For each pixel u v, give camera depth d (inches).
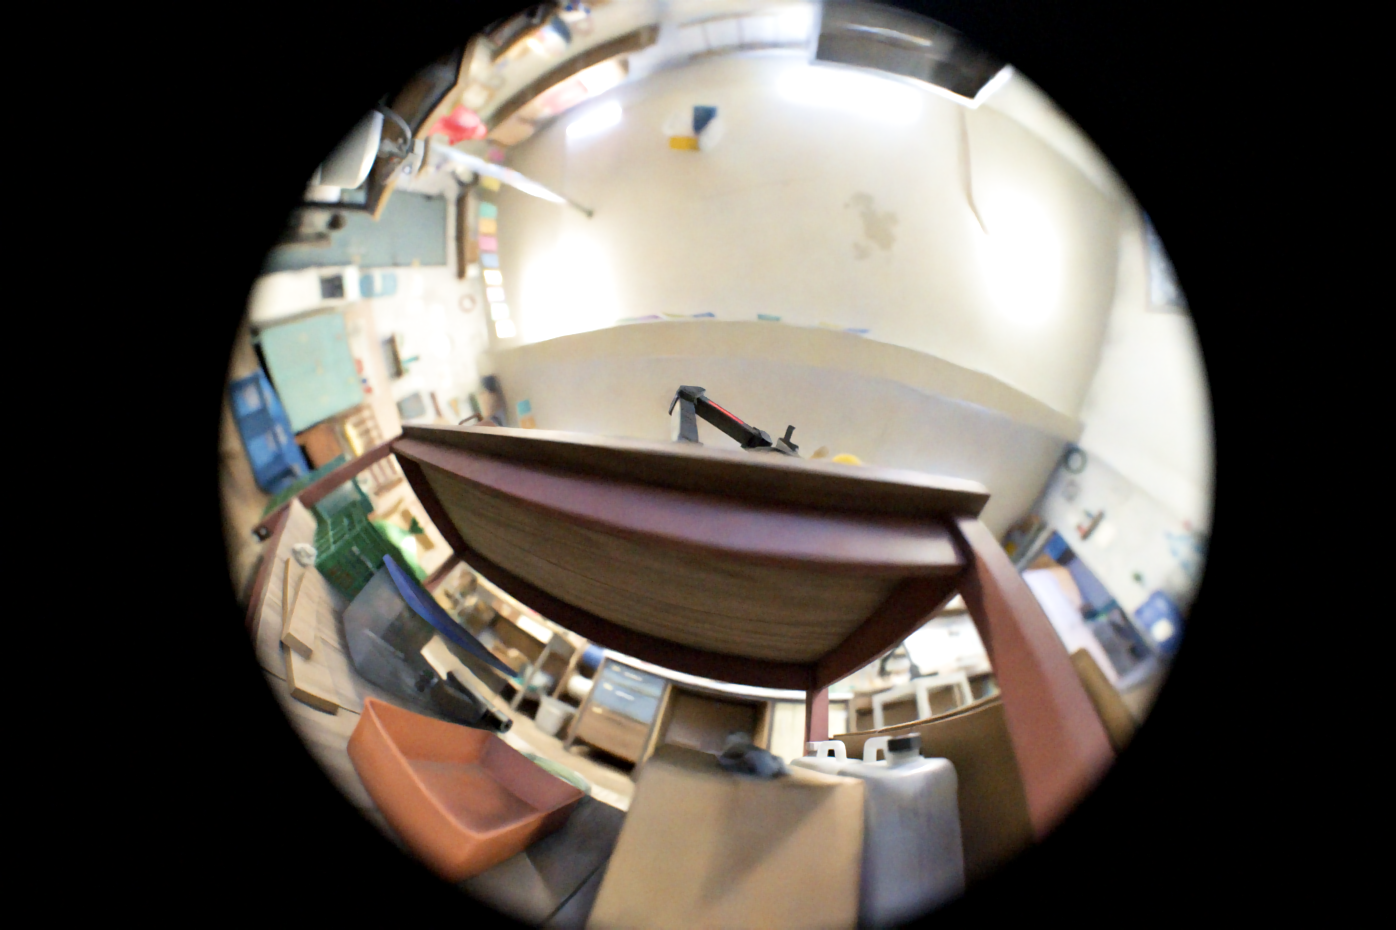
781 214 48.37
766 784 4.79
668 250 60.14
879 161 29.31
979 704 4.56
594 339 72.12
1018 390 45.29
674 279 65.29
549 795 5.00
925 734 6.15
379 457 16.29
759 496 11.92
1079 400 36.47
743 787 4.70
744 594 16.78
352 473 11.79
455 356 72.11
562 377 91.41
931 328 54.25
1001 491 71.85
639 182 46.61
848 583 14.16
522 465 13.85
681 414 21.49
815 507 11.20
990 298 40.41
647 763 5.38
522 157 35.07
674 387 85.16
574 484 12.26
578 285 69.63
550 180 44.20
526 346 77.31
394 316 36.03
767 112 26.58
